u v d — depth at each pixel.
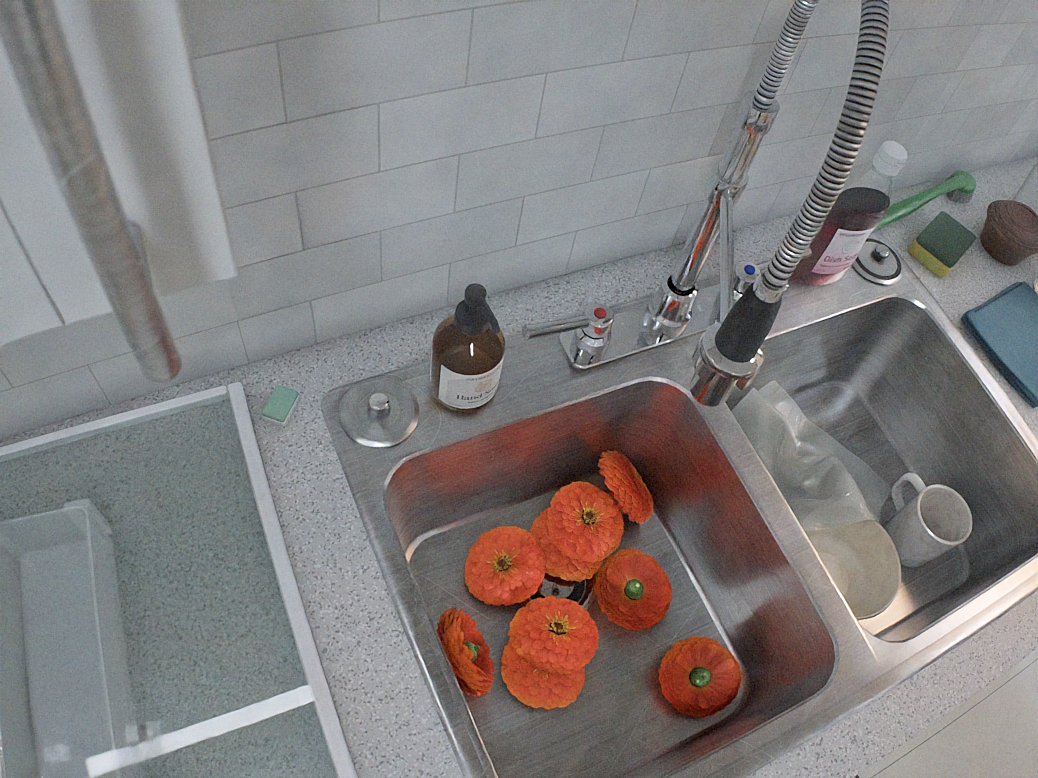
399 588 0.726
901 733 0.707
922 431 1.062
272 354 0.840
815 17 0.743
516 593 0.895
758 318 0.558
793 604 0.800
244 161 0.614
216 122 0.571
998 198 1.161
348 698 0.671
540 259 0.905
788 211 1.050
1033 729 1.622
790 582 0.797
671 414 0.921
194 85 0.196
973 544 1.018
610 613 0.903
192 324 0.745
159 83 0.190
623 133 0.781
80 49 0.172
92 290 0.237
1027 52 0.953
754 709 0.854
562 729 0.858
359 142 0.651
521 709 0.865
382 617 0.713
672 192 0.902
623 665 0.905
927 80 0.917
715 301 0.945
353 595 0.721
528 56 0.648
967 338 0.988
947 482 1.040
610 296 0.944
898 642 0.755
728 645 0.930
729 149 0.694
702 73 0.751
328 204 0.695
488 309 0.706
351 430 0.799
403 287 0.842
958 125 1.044
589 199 0.849
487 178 0.755
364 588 0.725
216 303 0.736
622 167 0.826
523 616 0.854
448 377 0.779
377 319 0.869
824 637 0.764
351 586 0.725
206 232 0.239
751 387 1.042
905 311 1.026
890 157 0.820
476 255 0.849
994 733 1.610
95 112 0.188
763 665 0.877
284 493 0.764
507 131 0.713
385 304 0.853
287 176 0.647
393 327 0.882
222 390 0.800
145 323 0.198
